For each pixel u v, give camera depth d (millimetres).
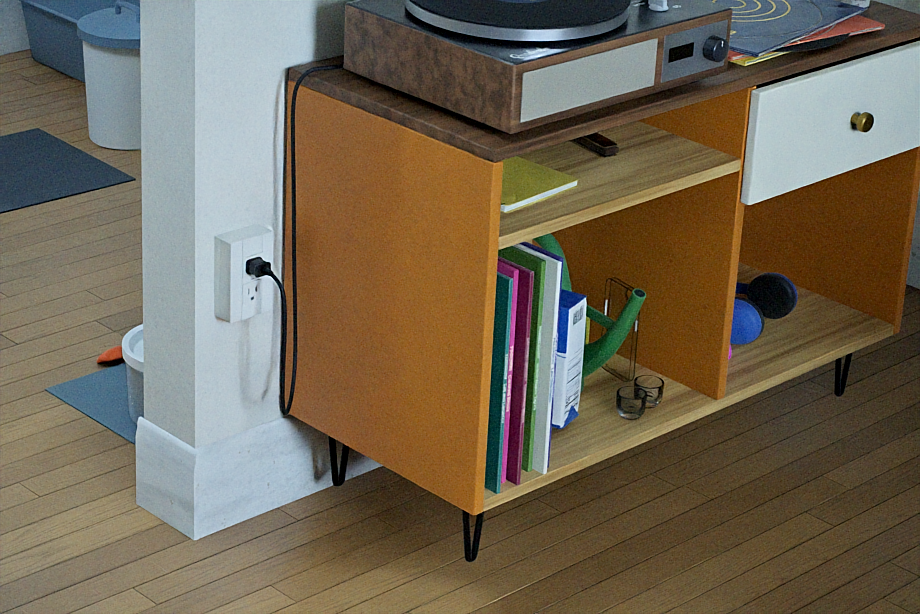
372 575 3240
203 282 3164
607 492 3495
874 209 3648
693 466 3585
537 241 3332
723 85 3156
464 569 3267
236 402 3285
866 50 3369
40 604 3128
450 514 3410
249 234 3159
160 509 3348
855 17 3428
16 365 3797
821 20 3381
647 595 3226
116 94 4678
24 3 5168
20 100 4985
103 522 3339
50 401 3684
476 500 3075
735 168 3238
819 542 3385
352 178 3088
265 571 3236
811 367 3546
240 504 3346
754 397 3819
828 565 3325
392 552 3301
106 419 3630
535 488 3157
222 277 3160
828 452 3650
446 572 3257
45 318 3970
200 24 3010
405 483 3491
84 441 3565
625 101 3065
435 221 2987
